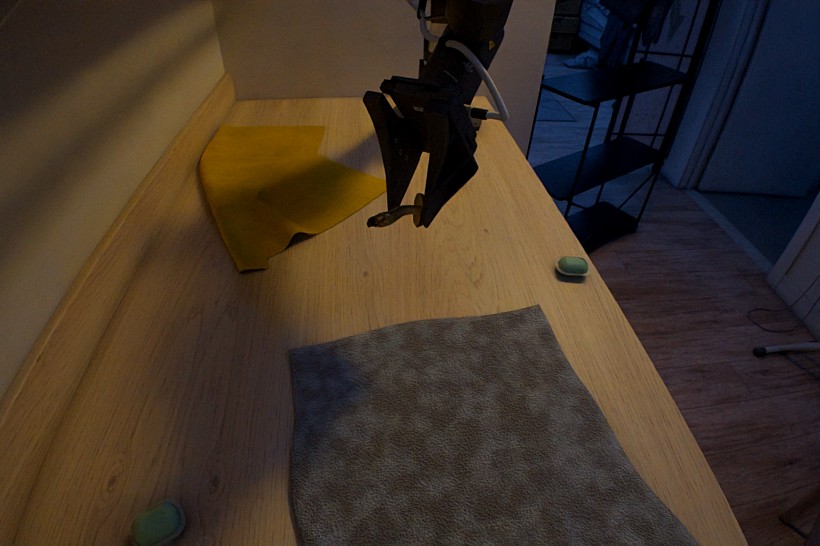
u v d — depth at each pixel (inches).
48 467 14.48
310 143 34.69
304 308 21.02
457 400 17.17
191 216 26.80
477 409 16.88
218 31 38.08
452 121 14.59
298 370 18.04
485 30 14.51
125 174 22.99
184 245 24.58
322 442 15.68
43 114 16.22
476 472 14.99
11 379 14.19
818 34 76.39
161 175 25.99
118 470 14.66
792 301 72.23
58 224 17.35
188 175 30.21
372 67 41.55
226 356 18.74
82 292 17.94
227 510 13.90
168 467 14.90
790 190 102.32
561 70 177.02
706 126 93.35
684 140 100.56
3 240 14.14
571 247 25.09
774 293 75.76
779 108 88.32
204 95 35.27
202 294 21.60
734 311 72.09
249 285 22.17
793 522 44.64
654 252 84.28
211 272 22.87
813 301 68.14
